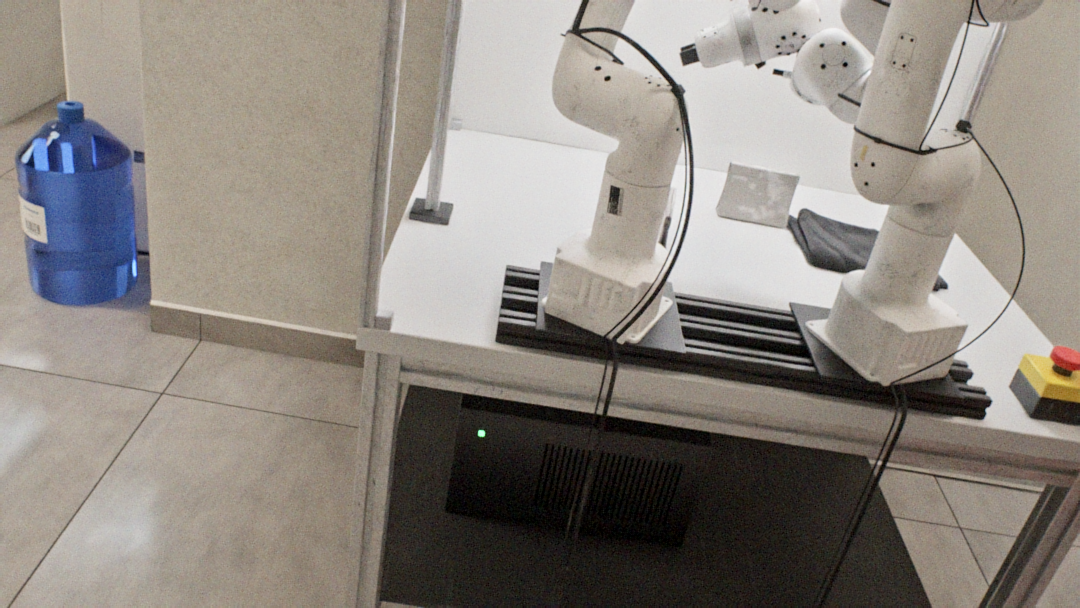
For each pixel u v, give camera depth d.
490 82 1.684
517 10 1.620
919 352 1.050
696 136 1.710
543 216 1.426
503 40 1.646
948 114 1.662
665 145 0.990
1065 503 1.143
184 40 1.914
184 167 2.051
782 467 1.776
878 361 1.062
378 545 1.242
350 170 2.025
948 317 1.071
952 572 1.931
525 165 1.608
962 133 1.006
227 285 2.189
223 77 1.946
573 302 1.061
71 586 1.559
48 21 3.396
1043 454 1.097
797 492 1.715
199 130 2.007
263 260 2.149
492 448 1.459
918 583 1.545
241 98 1.965
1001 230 1.910
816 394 1.089
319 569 1.680
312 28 1.882
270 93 1.955
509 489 1.497
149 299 2.387
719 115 1.689
